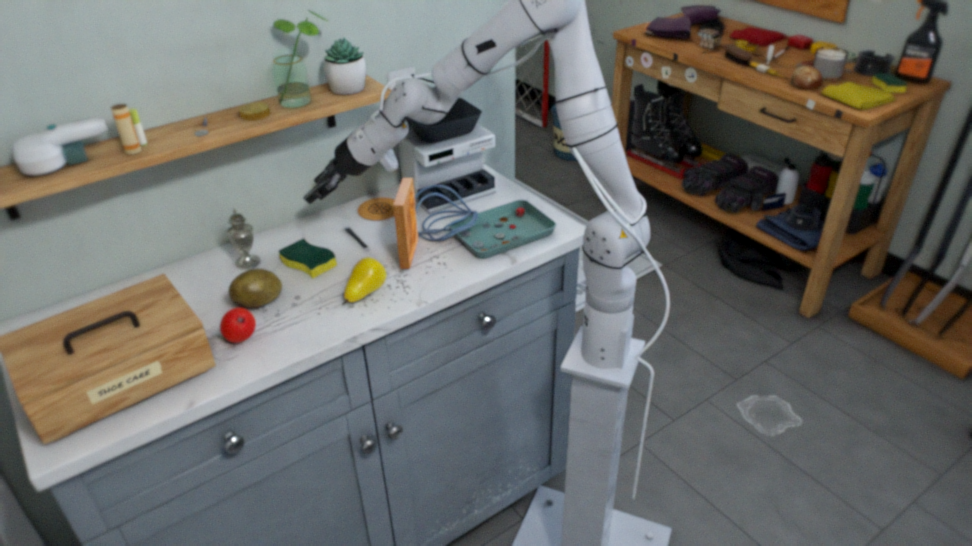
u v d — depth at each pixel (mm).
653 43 2848
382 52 1572
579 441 1579
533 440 1880
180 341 1166
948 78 2473
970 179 2446
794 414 2325
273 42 1422
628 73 3075
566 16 1180
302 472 1429
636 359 1464
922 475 2122
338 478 1500
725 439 2248
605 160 1256
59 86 1240
